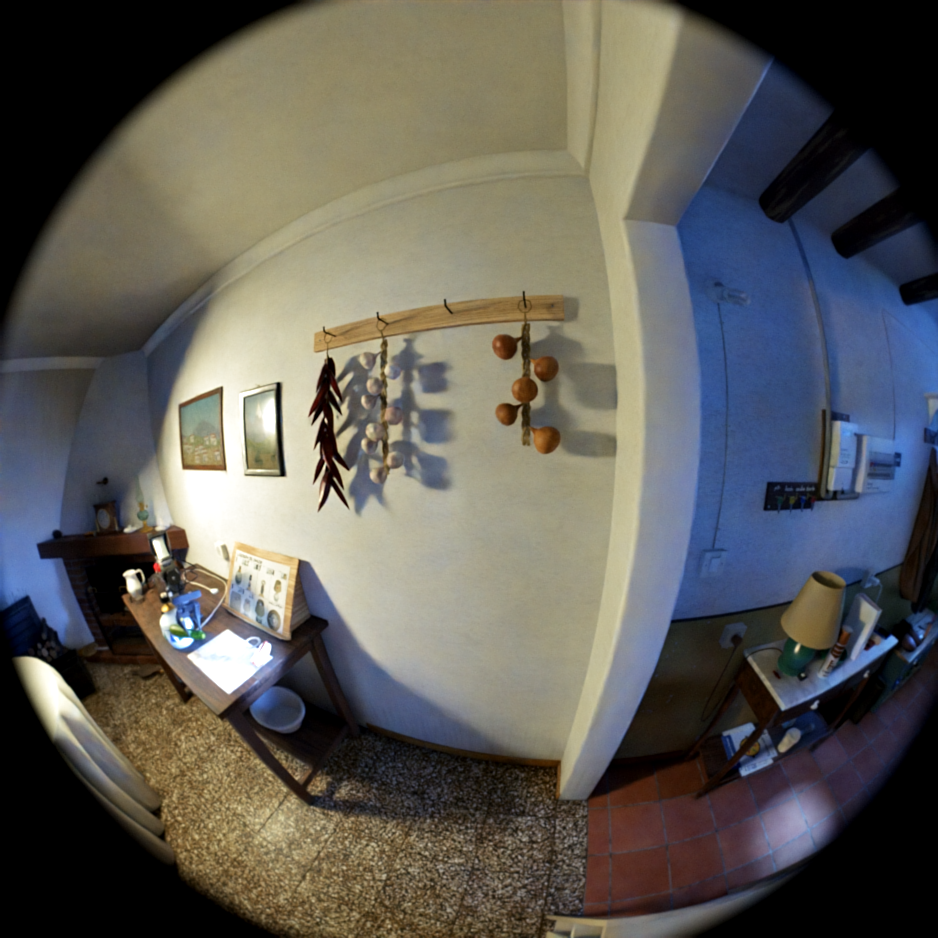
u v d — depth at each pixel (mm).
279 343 884
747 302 460
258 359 918
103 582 909
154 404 1230
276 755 810
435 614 911
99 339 683
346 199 698
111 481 1005
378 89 262
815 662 461
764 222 457
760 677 556
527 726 936
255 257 839
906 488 385
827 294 436
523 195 639
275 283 855
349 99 270
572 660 842
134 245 339
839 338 458
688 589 730
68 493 666
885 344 348
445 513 843
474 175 635
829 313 453
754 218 466
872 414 447
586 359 699
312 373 869
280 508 993
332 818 564
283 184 520
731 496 664
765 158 242
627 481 614
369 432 738
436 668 959
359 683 1084
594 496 750
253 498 1026
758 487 638
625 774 825
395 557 906
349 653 1053
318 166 498
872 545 495
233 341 942
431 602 906
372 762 947
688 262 581
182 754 485
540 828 616
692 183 269
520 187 634
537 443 682
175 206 332
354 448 875
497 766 987
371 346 811
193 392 1062
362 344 816
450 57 189
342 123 351
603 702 625
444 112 384
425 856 468
